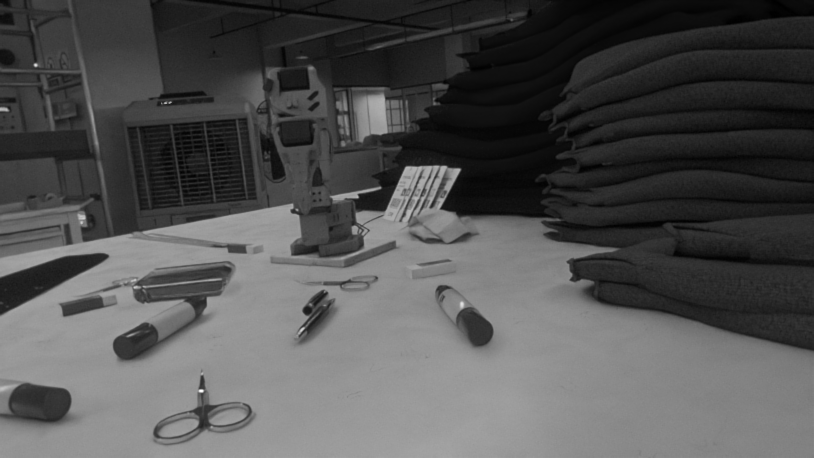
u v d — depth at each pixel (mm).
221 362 501
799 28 652
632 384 396
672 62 710
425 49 20552
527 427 352
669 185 729
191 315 610
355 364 472
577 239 847
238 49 16917
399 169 1336
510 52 1072
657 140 737
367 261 852
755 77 672
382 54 21521
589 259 590
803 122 665
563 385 404
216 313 650
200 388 442
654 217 757
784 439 317
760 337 452
